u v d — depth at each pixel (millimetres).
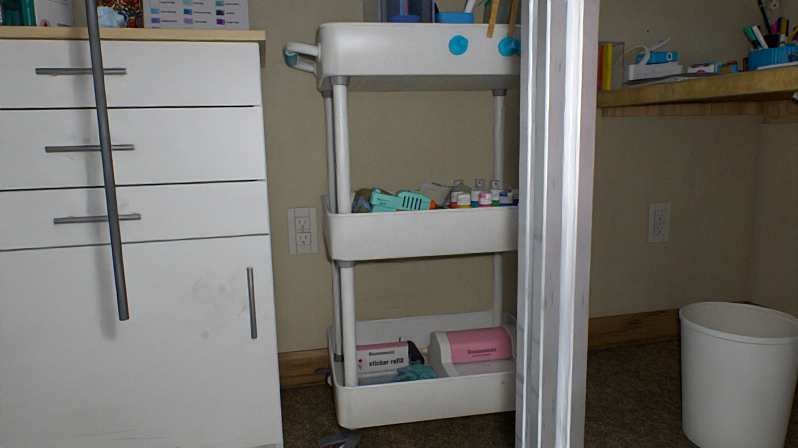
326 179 1320
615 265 1551
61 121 845
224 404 973
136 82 861
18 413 894
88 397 917
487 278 1462
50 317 884
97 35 385
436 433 1144
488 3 1237
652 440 1098
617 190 1515
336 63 915
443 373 1156
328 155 1257
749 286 1668
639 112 1471
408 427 1170
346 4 1269
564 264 419
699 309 1156
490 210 1002
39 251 865
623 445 1083
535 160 405
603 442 1095
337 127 947
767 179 1586
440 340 1184
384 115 1330
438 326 1406
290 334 1358
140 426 944
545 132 389
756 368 970
